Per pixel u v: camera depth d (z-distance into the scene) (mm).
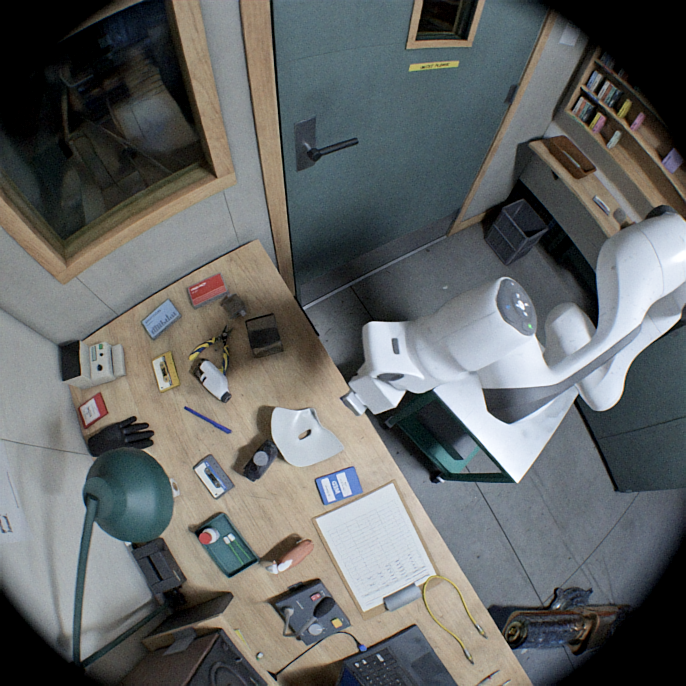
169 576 703
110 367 888
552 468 1590
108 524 335
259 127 725
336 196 1157
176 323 976
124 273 899
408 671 663
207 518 815
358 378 480
